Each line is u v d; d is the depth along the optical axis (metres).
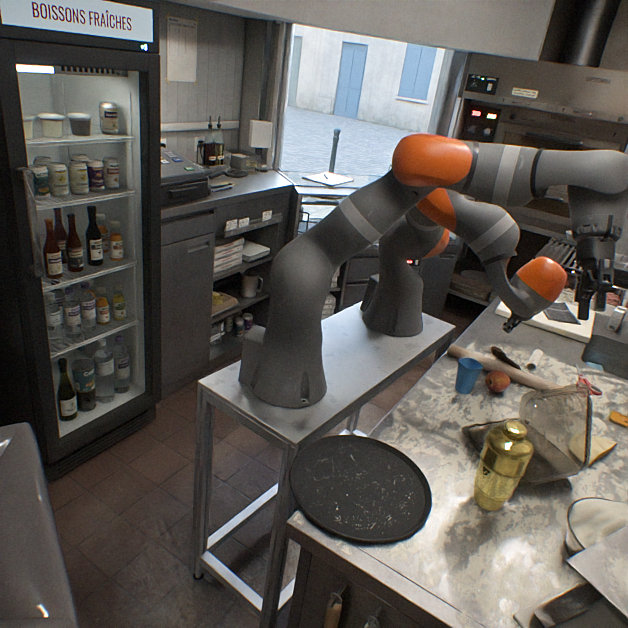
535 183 1.126
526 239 4.656
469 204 1.423
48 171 1.853
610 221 1.078
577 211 1.122
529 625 0.937
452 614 0.947
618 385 1.780
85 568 1.911
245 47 3.095
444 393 1.596
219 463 2.470
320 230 1.359
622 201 1.083
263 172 3.188
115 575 1.902
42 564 1.125
